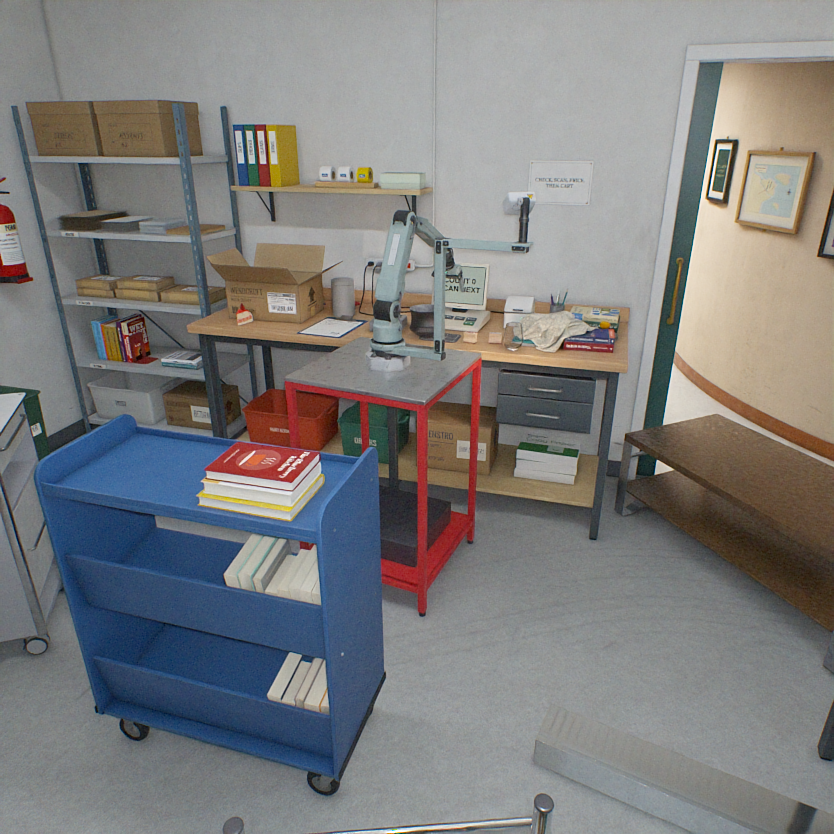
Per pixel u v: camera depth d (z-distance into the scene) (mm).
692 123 2893
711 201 4684
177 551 2014
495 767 1959
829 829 1683
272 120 3389
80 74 3595
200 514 1532
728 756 1993
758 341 4184
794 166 3755
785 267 3911
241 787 1899
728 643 2435
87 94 3630
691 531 2835
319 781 1843
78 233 3493
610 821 1805
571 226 3171
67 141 3343
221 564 1958
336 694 1665
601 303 3273
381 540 2637
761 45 2671
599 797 1870
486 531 3122
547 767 1953
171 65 3428
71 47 3549
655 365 3357
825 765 1965
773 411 4127
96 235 3468
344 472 1746
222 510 1570
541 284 3322
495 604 2638
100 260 3999
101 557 1893
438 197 3299
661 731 2077
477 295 3152
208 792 1885
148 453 1850
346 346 2753
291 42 3209
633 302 3227
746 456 2883
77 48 3541
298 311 3184
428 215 3349
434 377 2402
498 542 3038
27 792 1885
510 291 3382
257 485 1551
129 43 3447
